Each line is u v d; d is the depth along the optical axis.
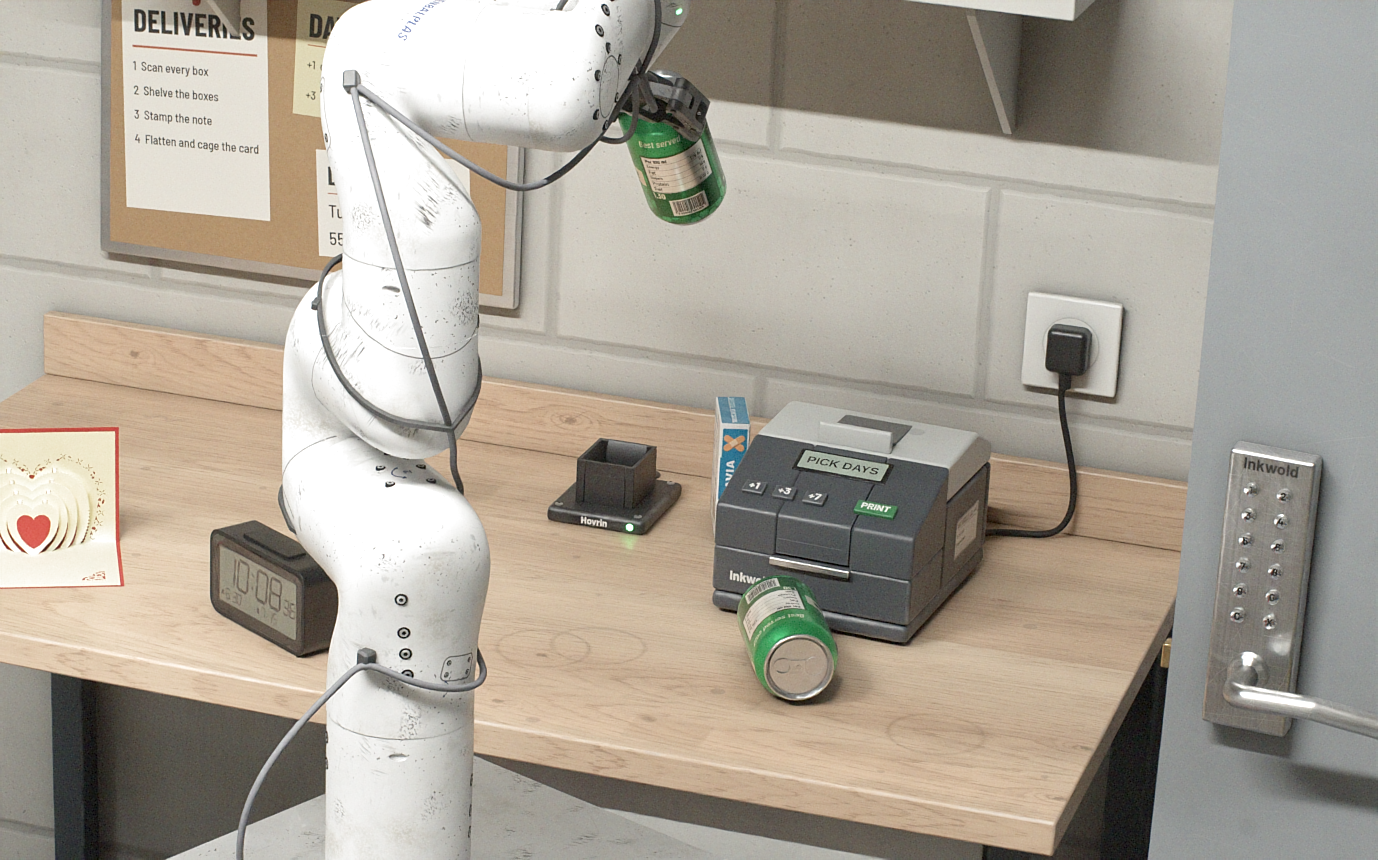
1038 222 3.075
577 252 3.216
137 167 3.306
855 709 2.750
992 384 3.133
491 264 3.226
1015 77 3.022
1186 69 2.993
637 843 2.465
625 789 2.705
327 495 2.242
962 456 2.931
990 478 3.138
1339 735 2.551
